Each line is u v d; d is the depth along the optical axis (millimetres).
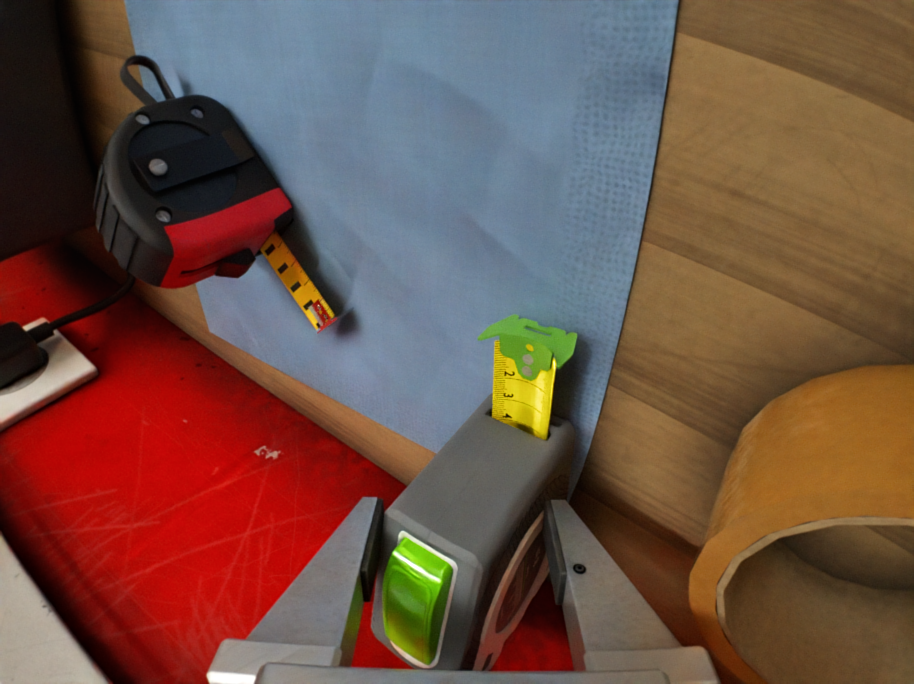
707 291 138
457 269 185
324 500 278
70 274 405
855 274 114
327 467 294
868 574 148
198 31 199
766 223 121
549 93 135
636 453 181
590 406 181
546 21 125
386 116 169
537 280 167
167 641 213
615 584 136
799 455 110
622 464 187
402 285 206
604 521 208
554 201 150
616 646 117
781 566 156
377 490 287
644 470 182
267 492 277
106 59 251
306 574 140
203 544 250
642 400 168
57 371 311
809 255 118
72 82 285
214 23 191
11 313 360
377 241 201
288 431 311
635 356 161
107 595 223
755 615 141
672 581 202
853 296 116
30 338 299
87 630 210
